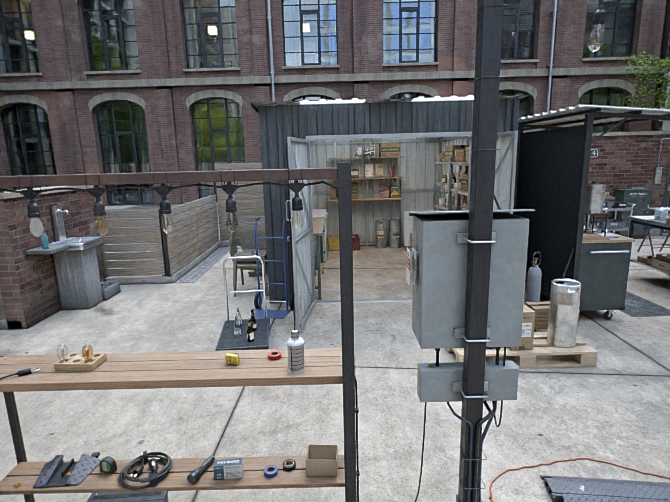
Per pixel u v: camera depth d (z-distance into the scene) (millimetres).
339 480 1947
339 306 5540
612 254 4661
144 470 2043
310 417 3176
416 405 3294
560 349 3841
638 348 4147
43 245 5081
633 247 8479
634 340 4324
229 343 4088
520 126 5863
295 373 1846
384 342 4429
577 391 3429
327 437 2943
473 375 1779
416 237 1884
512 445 2814
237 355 1930
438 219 1781
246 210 9482
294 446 2860
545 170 5186
